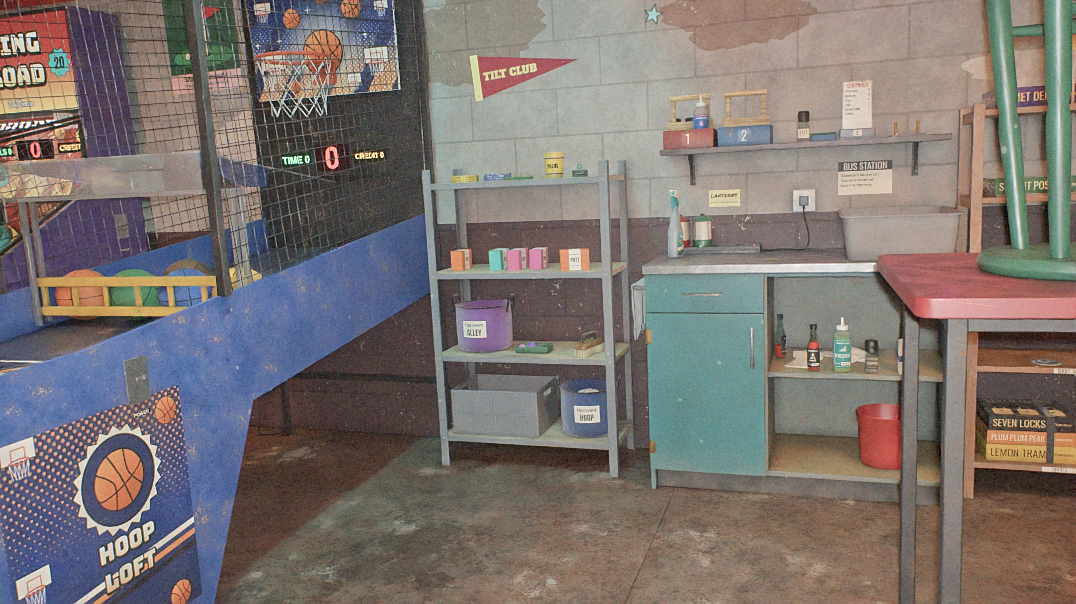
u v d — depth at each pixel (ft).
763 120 10.921
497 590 8.488
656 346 10.551
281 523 10.451
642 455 12.253
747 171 11.448
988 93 9.910
